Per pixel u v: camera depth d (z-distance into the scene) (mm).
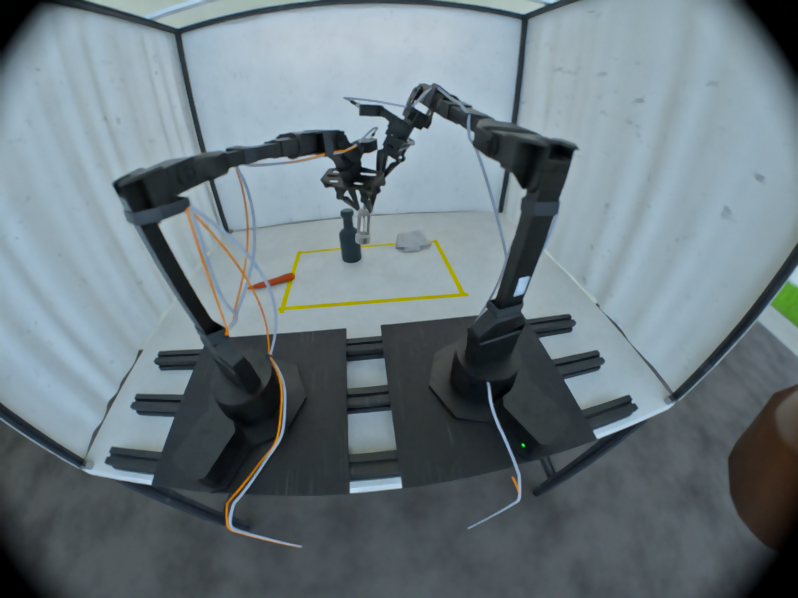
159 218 231
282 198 1226
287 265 990
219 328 387
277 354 603
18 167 277
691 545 703
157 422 488
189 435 384
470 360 479
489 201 1352
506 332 454
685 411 1264
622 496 981
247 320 759
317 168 1157
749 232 311
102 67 422
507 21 804
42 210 348
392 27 816
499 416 456
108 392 512
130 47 496
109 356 532
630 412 457
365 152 558
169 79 712
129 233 622
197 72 797
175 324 744
